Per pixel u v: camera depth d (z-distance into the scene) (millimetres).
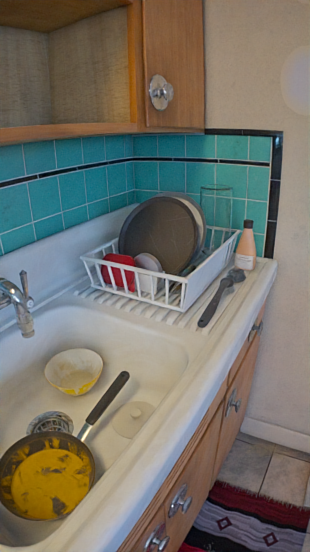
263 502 1037
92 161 933
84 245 942
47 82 702
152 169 1092
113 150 1008
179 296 806
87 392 732
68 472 523
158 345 688
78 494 481
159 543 486
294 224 924
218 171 974
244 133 877
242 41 762
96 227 975
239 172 940
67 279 900
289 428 1253
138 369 744
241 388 983
